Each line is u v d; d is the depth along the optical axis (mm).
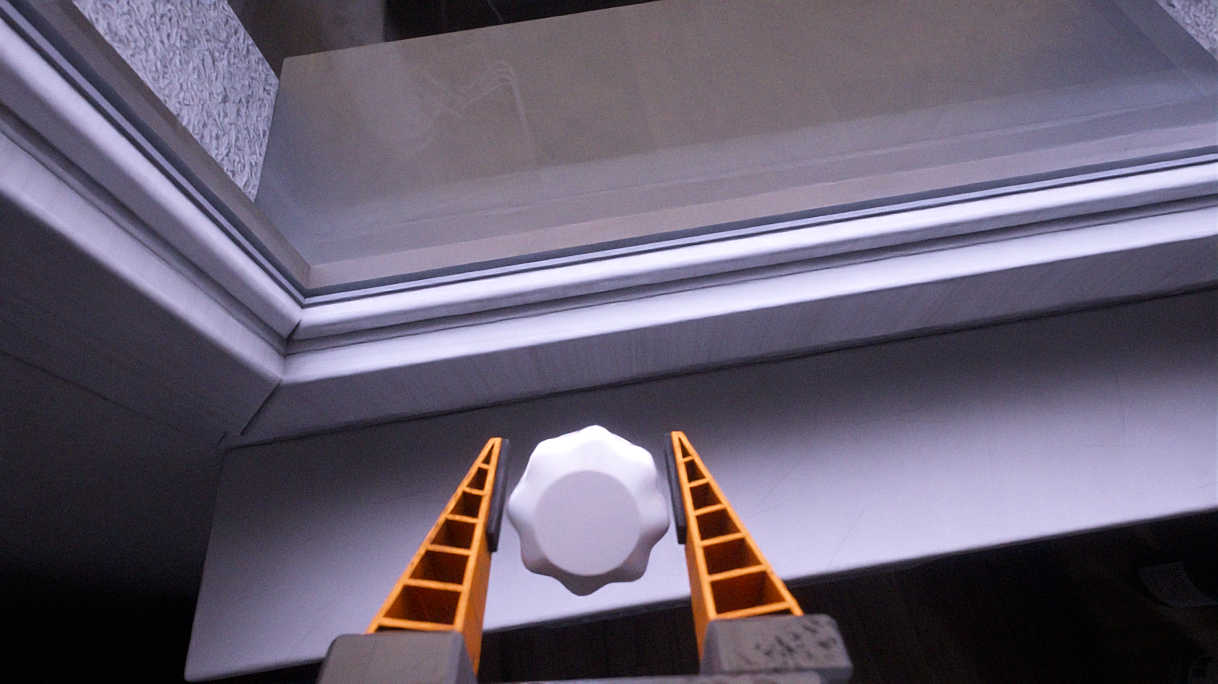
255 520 397
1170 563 894
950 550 360
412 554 379
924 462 386
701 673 120
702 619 122
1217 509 365
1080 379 407
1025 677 1068
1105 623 939
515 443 411
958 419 399
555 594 362
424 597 125
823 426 402
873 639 1113
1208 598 852
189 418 375
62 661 1076
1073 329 425
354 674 104
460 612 117
